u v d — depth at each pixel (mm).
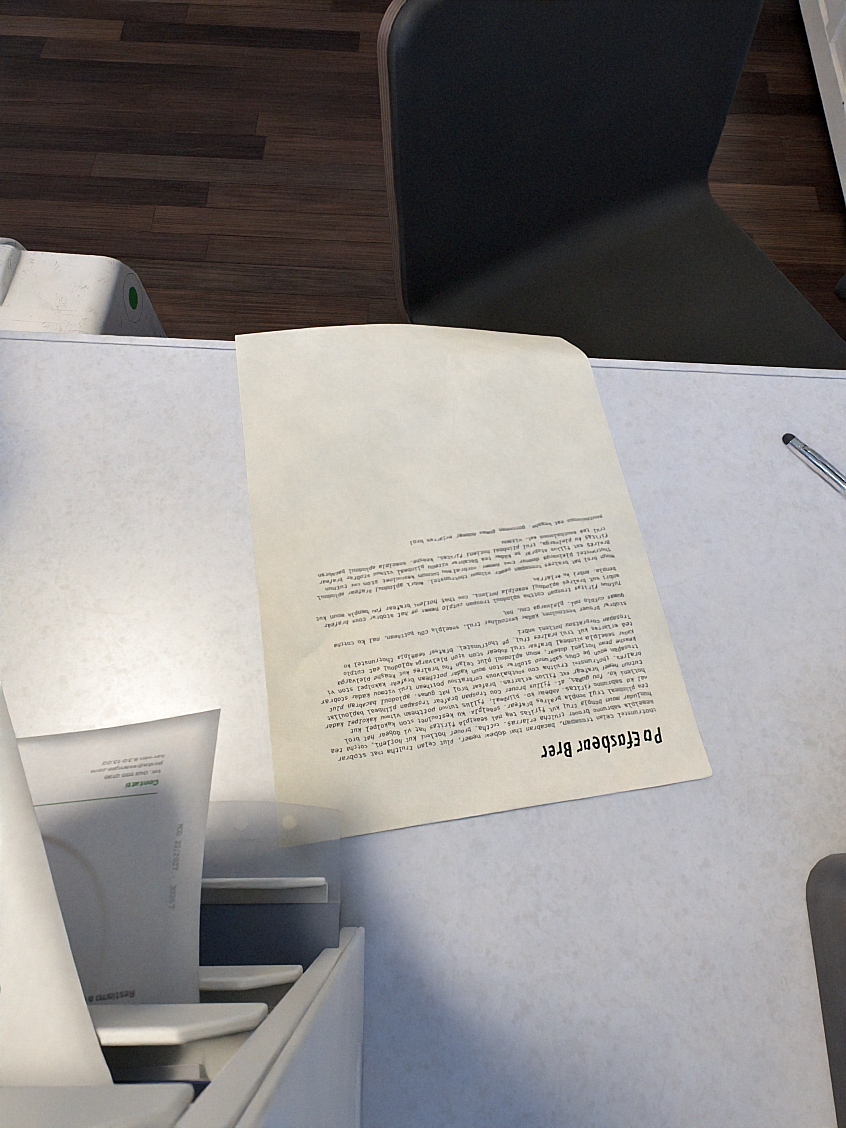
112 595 383
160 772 227
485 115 695
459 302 844
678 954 327
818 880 324
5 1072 130
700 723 364
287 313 1397
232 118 1585
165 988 185
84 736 245
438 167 700
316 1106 141
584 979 322
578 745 359
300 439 419
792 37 1719
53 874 199
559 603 385
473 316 845
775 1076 310
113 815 213
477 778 352
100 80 1620
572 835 344
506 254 849
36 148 1541
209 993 205
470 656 374
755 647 379
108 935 190
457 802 347
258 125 1579
